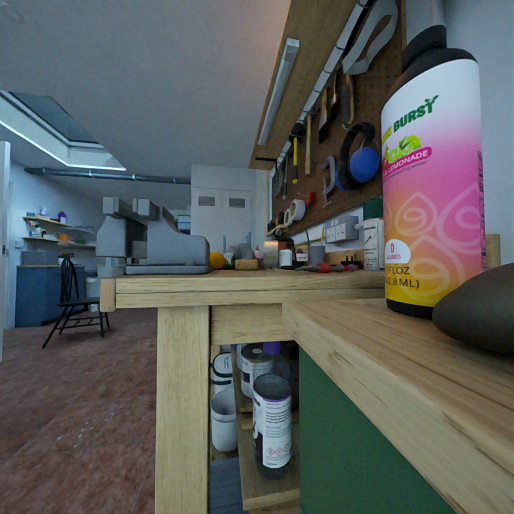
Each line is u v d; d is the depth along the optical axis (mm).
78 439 893
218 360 1005
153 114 1693
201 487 242
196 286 221
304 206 947
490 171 313
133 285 210
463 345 80
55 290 2687
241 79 1372
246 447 378
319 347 105
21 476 737
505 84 297
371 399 68
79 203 3574
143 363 1578
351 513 94
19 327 2472
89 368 1502
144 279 212
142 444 869
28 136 2056
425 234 116
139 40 1133
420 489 61
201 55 1214
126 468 767
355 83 602
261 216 1946
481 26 325
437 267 112
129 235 326
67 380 1346
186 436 241
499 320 56
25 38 1124
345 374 82
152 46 1164
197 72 1322
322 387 122
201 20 1040
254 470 336
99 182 3102
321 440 123
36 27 1071
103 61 1251
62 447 854
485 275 70
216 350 1098
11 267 2420
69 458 806
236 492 534
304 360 150
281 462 318
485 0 320
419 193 119
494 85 309
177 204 4241
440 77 113
